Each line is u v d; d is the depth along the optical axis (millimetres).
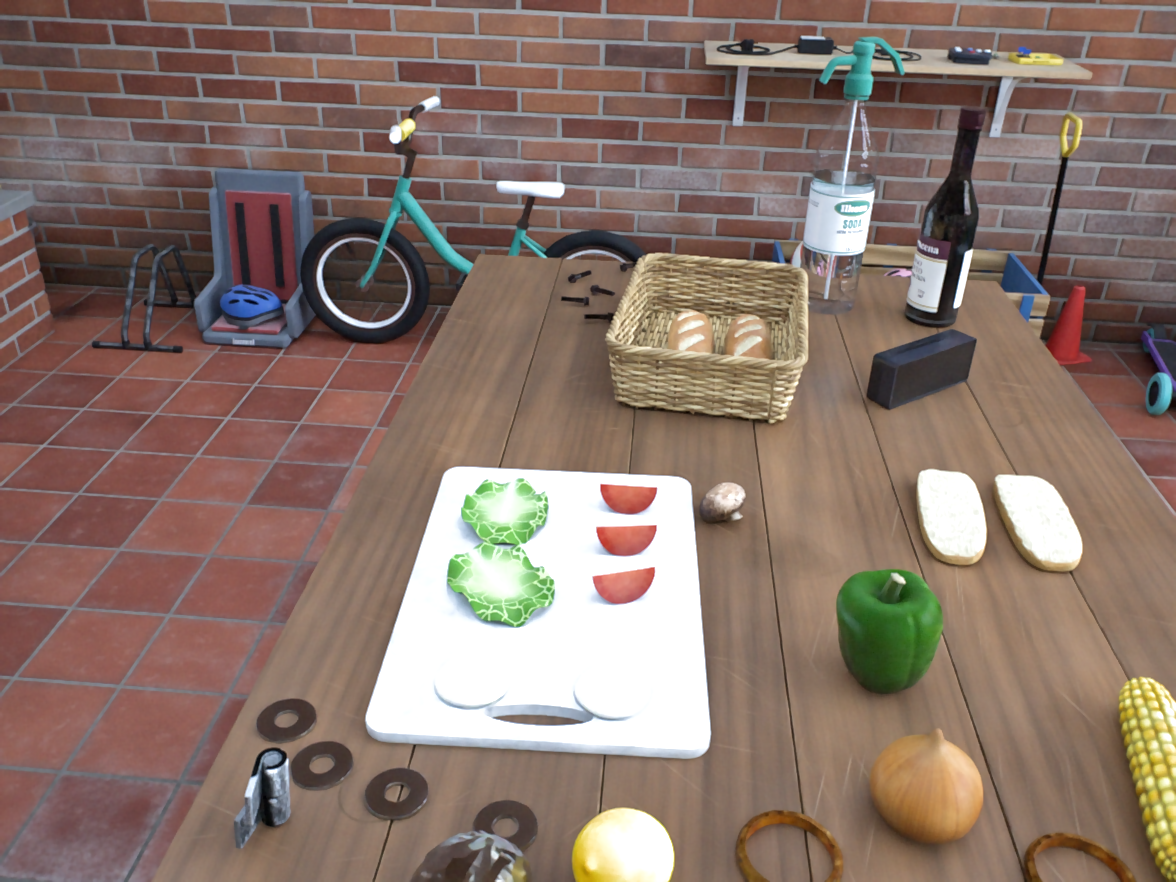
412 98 3098
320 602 893
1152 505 1065
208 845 672
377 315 3350
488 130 3128
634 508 1003
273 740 750
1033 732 779
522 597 876
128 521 2289
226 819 690
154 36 3072
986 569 960
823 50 2758
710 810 707
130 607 2030
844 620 785
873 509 1045
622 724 761
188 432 2645
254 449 2579
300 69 3084
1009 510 1014
